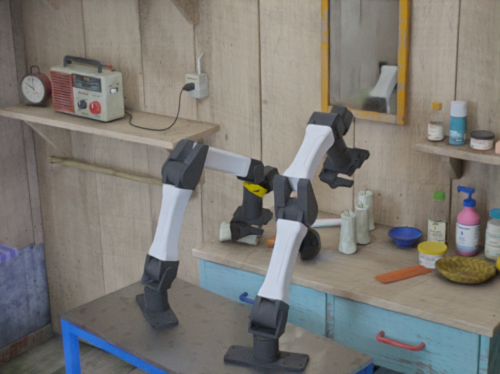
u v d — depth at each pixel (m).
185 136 3.123
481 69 2.658
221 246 2.843
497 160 2.571
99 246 3.787
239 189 3.284
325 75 2.916
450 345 2.415
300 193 2.309
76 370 2.634
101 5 3.420
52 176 3.833
